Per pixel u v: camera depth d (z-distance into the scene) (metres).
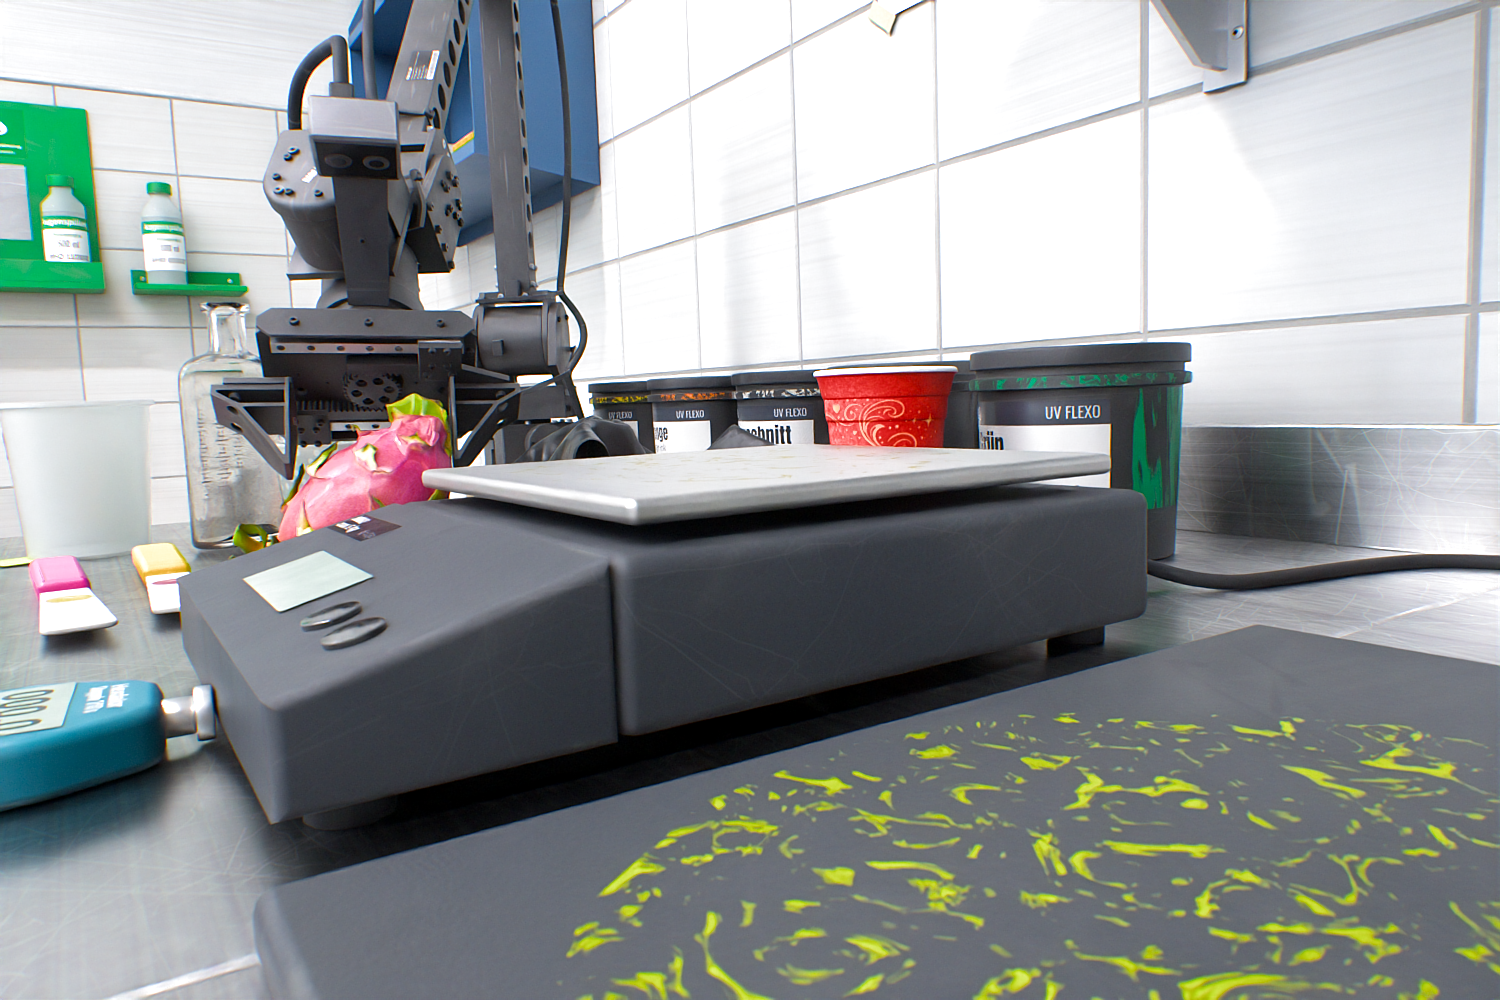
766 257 1.079
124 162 2.064
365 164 0.525
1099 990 0.143
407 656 0.238
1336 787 0.210
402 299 0.601
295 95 0.580
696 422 0.981
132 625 0.492
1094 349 0.538
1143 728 0.251
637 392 1.092
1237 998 0.140
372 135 0.506
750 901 0.172
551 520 0.356
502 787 0.265
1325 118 0.598
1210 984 0.143
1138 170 0.703
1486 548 0.530
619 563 0.269
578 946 0.159
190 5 2.110
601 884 0.180
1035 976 0.147
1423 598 0.447
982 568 0.339
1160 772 0.222
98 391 2.064
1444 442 0.542
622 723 0.272
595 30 1.361
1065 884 0.174
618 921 0.167
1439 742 0.234
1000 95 0.798
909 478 0.333
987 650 0.345
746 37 1.075
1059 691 0.284
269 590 0.331
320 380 0.582
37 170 1.981
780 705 0.327
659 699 0.275
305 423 0.589
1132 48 0.699
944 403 0.560
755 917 0.167
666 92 1.221
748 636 0.289
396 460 0.534
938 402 0.553
